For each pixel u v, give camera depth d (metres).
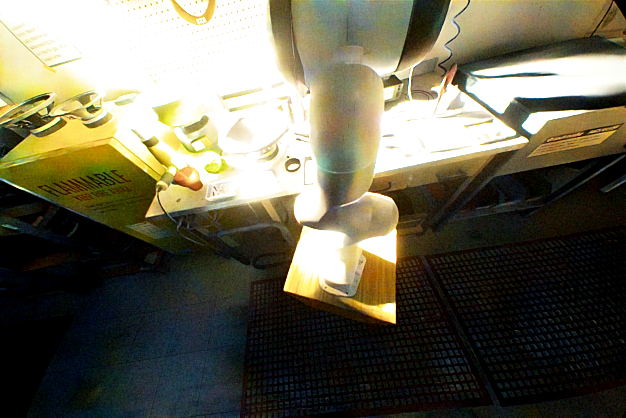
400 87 0.888
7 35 0.761
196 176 0.751
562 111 0.659
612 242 1.200
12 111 0.817
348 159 0.240
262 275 1.459
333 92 0.194
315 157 0.269
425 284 1.239
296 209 0.441
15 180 0.808
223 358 1.200
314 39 0.205
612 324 0.990
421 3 0.177
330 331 1.180
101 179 0.855
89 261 1.410
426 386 0.981
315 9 0.193
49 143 0.798
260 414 1.027
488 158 0.769
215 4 0.705
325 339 1.161
